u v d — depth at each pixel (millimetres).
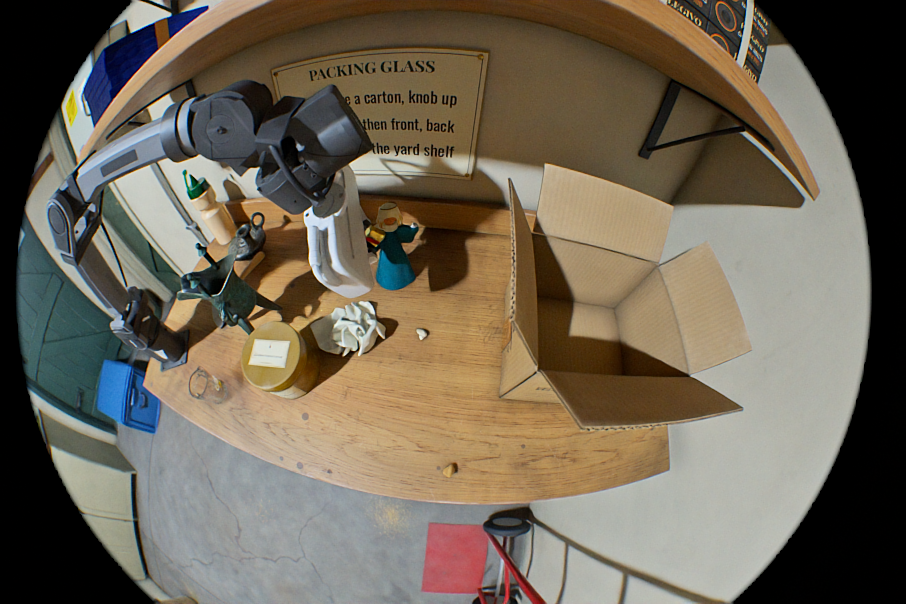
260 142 134
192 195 345
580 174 291
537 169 412
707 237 300
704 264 243
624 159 353
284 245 499
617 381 200
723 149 219
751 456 119
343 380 352
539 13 132
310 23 176
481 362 380
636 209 294
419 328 407
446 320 418
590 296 422
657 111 256
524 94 301
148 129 80
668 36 51
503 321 421
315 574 563
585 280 389
